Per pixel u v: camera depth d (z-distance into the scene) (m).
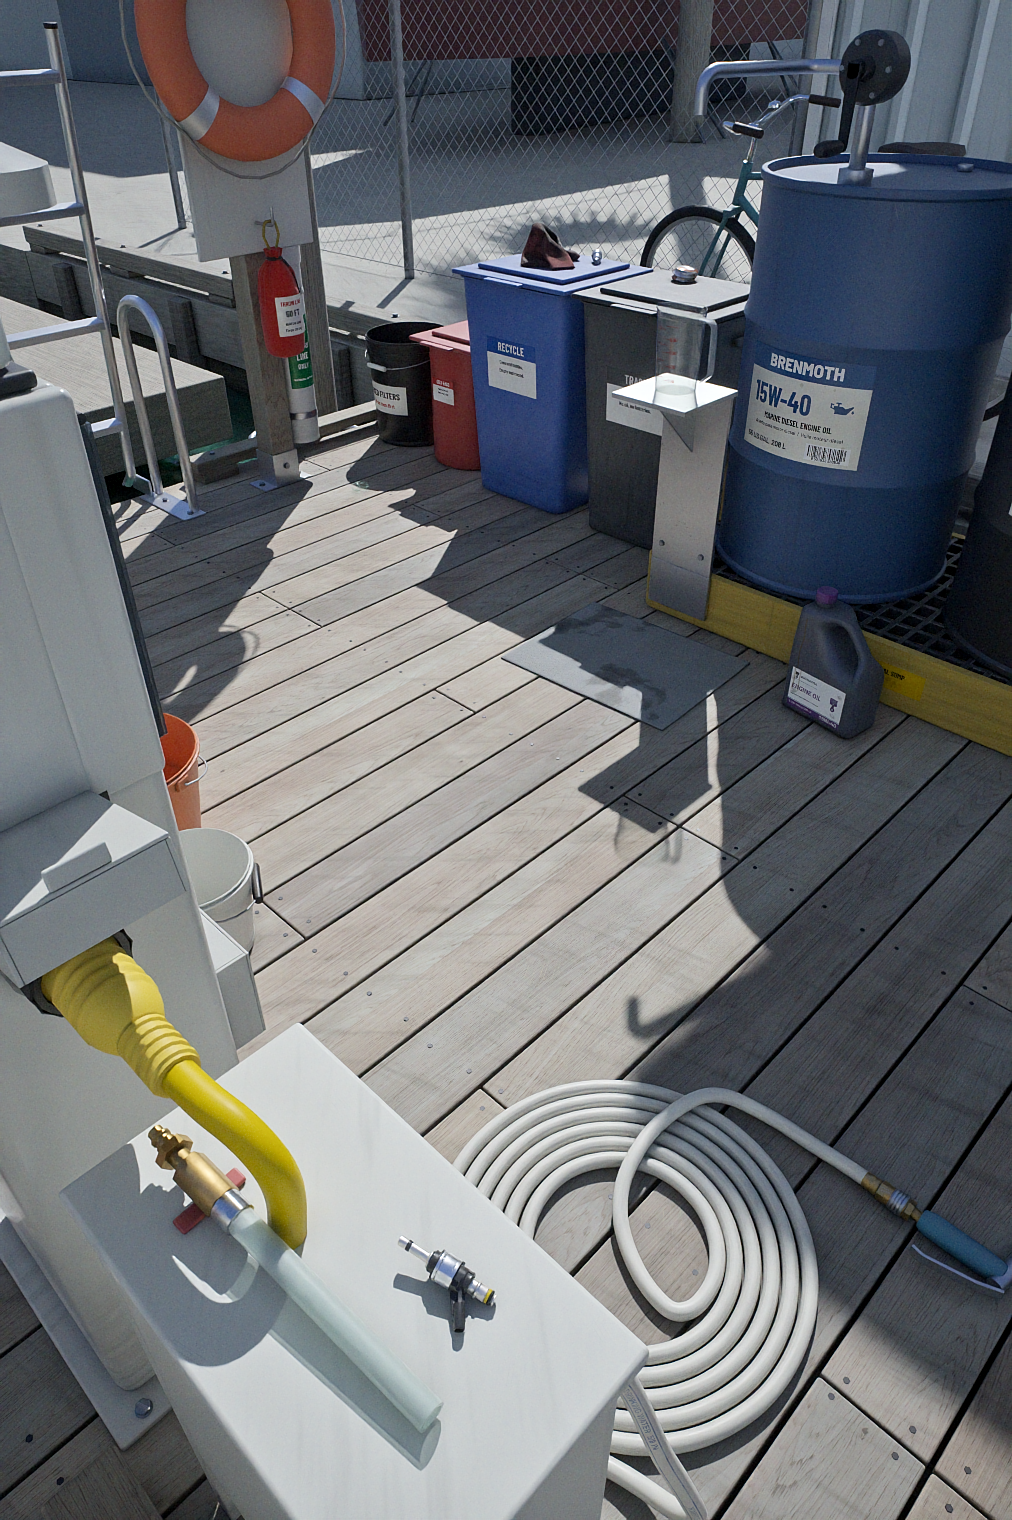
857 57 1.928
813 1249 1.313
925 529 2.352
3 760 0.727
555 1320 0.669
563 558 2.976
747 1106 1.478
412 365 3.532
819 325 2.120
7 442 0.638
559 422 3.031
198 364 5.832
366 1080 1.548
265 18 2.743
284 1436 0.616
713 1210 1.365
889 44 1.885
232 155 2.759
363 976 1.714
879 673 2.188
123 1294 0.775
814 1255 1.307
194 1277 0.694
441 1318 0.671
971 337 2.094
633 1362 0.648
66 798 0.778
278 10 2.758
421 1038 1.610
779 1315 1.248
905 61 1.910
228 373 5.755
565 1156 1.423
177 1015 0.965
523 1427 0.619
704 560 2.518
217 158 2.809
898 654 2.264
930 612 2.414
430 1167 0.758
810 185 2.004
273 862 1.942
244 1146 0.671
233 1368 0.647
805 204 2.036
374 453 3.675
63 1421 1.177
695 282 2.772
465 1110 1.504
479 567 2.934
